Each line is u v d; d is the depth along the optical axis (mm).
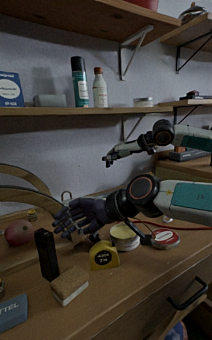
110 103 923
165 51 1035
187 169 977
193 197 309
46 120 784
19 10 628
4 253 557
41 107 576
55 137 817
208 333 1092
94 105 799
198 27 862
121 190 395
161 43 1011
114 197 397
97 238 566
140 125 1049
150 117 1075
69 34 768
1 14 654
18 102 615
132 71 952
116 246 536
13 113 540
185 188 324
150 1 725
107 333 395
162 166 1118
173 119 1177
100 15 657
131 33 798
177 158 1080
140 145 676
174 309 520
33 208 772
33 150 782
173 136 632
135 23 719
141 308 441
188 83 1180
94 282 442
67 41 769
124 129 984
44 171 822
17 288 441
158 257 509
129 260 503
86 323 360
